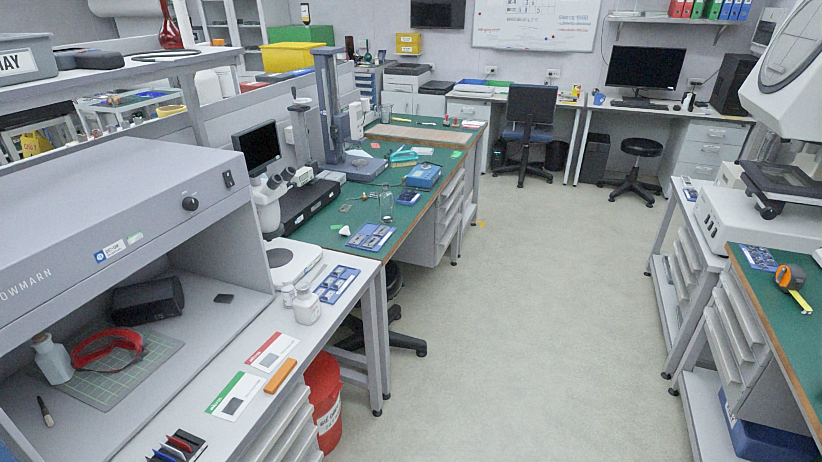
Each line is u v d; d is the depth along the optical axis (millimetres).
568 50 3721
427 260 2213
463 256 2789
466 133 2547
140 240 768
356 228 1575
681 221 3183
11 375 939
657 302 2355
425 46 4187
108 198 764
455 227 2324
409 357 2021
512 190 3704
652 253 2494
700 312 1669
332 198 1771
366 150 2351
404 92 3993
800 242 1450
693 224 1820
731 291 1344
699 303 1653
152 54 1074
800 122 1264
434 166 1978
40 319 627
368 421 1718
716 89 3288
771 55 1472
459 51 4090
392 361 2000
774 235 1472
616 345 2072
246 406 896
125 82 901
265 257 1130
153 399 886
